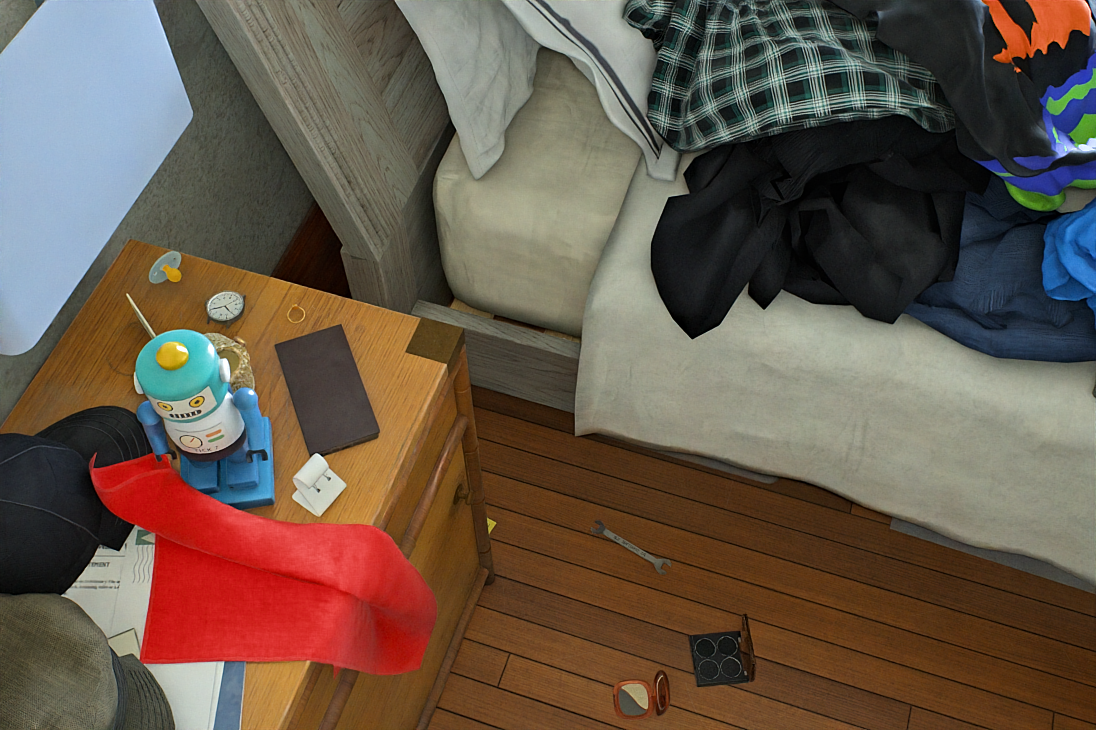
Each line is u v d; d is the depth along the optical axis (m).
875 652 1.856
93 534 1.174
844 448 1.562
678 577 1.927
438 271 1.883
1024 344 1.400
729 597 1.908
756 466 1.660
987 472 1.486
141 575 1.183
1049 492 1.472
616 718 1.803
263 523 1.187
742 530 1.972
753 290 1.452
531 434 2.076
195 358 1.072
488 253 1.662
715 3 1.473
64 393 1.308
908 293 1.365
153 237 1.563
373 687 1.427
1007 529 1.549
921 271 1.374
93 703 1.031
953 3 1.349
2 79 0.971
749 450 1.633
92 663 1.050
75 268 1.137
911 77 1.388
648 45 1.508
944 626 1.878
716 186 1.411
